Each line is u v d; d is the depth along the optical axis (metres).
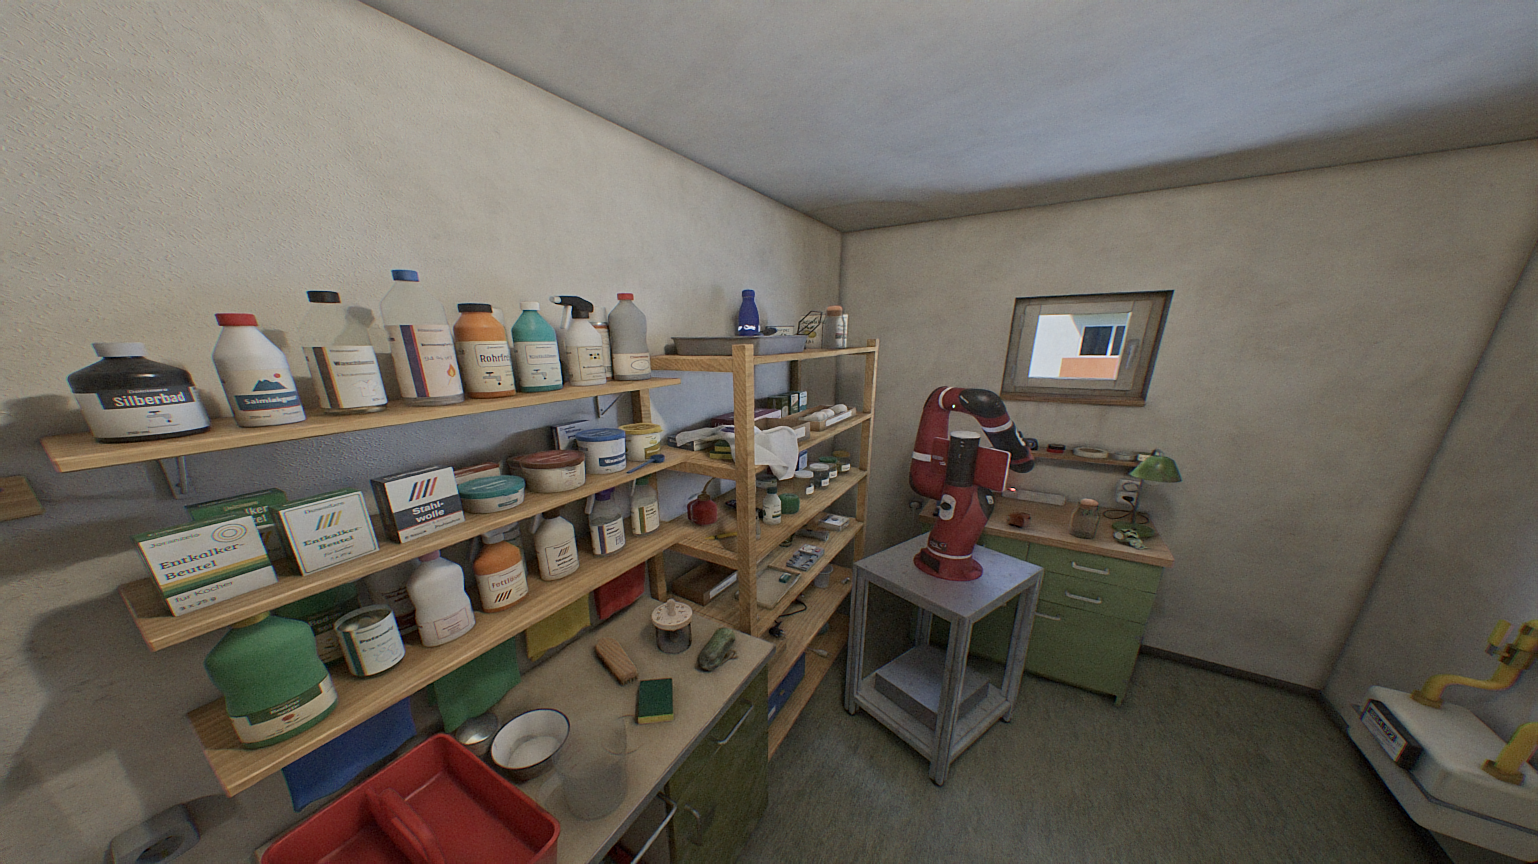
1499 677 1.148
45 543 0.525
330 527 0.601
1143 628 1.659
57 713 0.550
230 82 0.587
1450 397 1.452
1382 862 1.261
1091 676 1.797
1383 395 1.522
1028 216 1.881
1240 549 1.821
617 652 1.109
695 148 1.225
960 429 2.246
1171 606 1.993
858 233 2.243
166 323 0.574
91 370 0.451
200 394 0.606
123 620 0.581
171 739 0.631
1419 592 1.464
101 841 0.593
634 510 1.151
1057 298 2.002
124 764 0.599
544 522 0.949
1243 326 1.647
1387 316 1.473
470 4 0.686
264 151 0.621
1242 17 0.744
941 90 0.953
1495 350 1.360
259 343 0.536
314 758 0.704
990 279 2.010
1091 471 2.010
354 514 0.622
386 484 0.646
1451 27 0.778
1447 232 1.372
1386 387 1.514
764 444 1.247
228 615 0.506
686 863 1.005
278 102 0.624
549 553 0.950
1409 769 1.130
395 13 0.703
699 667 1.104
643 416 1.254
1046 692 1.874
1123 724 1.716
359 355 0.613
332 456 0.731
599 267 1.103
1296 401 1.630
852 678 1.718
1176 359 1.765
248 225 0.619
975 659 2.070
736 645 1.180
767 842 1.337
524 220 0.933
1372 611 1.633
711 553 1.256
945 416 1.598
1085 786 1.485
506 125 0.876
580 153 1.015
